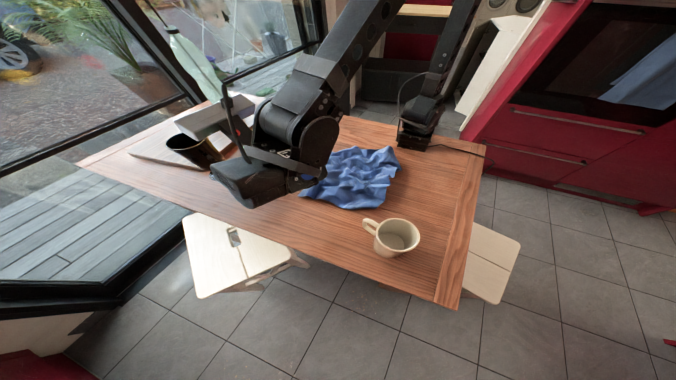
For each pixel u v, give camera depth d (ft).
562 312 3.133
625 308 3.182
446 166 1.921
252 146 0.779
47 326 2.474
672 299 3.276
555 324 3.031
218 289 2.051
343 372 2.652
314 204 1.615
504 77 4.010
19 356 2.267
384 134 2.235
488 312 3.117
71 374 2.477
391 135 2.225
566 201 4.530
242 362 2.701
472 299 3.230
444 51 1.253
